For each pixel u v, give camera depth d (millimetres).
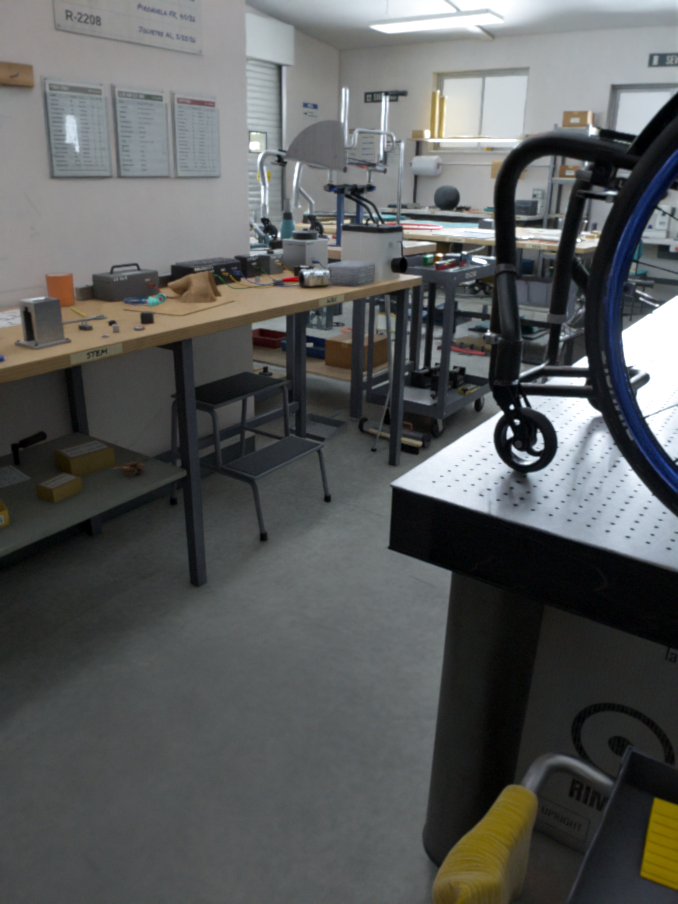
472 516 927
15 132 1979
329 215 5477
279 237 3842
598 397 860
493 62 7501
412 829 1400
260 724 1670
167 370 2700
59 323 1649
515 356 980
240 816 1421
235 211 2799
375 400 3584
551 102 7287
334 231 5401
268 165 7917
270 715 1699
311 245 2908
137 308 2078
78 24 2047
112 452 2055
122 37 2182
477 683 1087
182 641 1962
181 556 2398
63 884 1262
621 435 850
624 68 6782
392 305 6119
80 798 1448
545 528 870
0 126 1938
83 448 2039
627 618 840
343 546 2487
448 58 7772
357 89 8539
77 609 2091
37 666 1841
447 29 7342
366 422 3545
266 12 7317
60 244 2191
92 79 2138
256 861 1324
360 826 1405
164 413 2740
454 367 3950
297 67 7974
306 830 1393
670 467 794
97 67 2141
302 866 1317
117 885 1265
